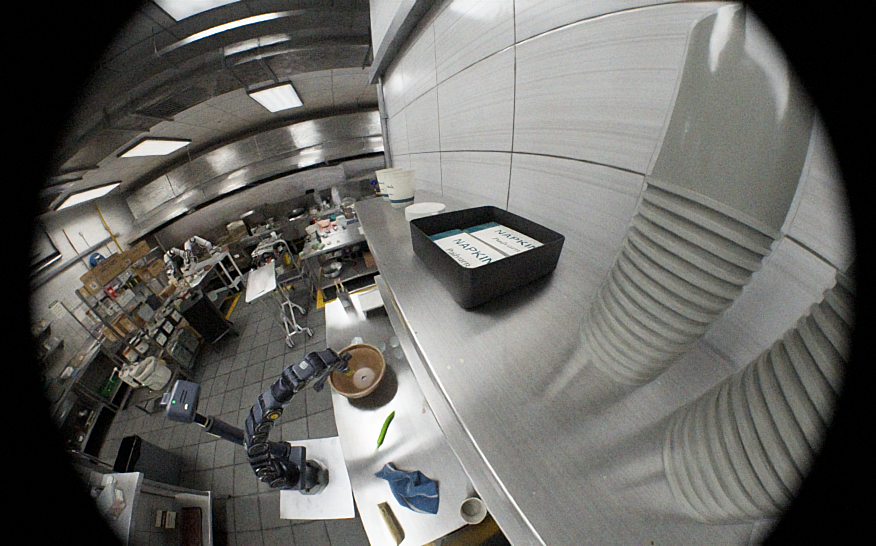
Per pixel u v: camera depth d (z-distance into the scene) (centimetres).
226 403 130.0
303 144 318.3
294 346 201.4
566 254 26.9
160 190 177.4
